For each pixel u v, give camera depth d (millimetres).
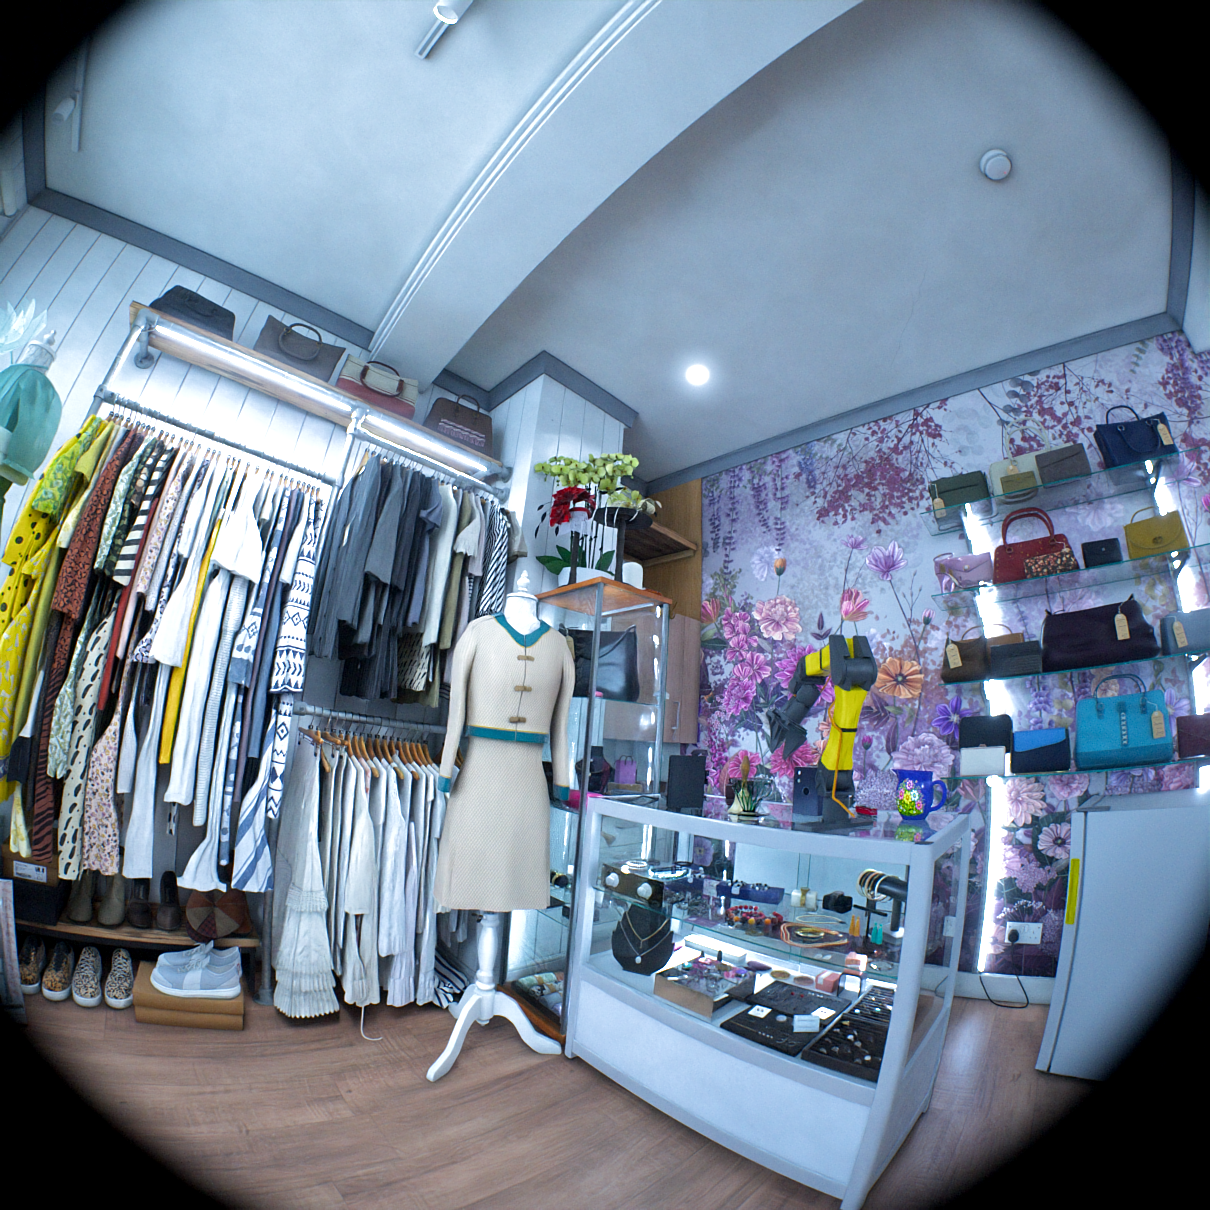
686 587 3065
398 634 1674
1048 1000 1064
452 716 1465
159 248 1538
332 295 1983
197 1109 599
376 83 1091
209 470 1265
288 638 1317
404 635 1902
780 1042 822
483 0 869
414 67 1054
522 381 2493
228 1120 609
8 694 756
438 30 934
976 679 1563
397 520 1633
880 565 2215
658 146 1173
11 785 772
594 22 932
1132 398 1401
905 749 1895
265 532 1466
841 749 1034
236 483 1758
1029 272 1385
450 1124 825
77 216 1254
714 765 2587
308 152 1298
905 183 1237
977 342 1809
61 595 892
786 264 1683
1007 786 1527
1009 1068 805
